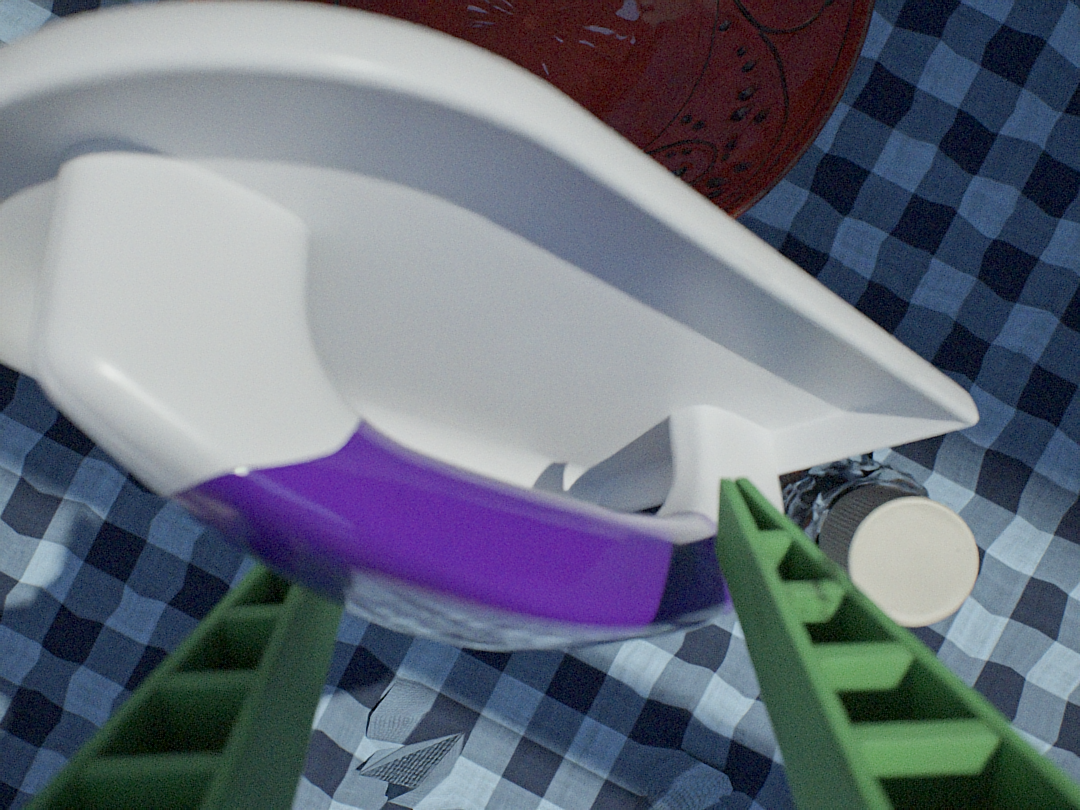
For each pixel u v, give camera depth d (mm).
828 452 166
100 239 82
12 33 304
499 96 73
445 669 307
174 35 66
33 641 308
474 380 144
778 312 127
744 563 113
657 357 139
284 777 94
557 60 297
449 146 89
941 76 303
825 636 104
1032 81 303
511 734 307
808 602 102
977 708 83
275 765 91
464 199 98
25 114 82
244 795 82
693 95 279
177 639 307
